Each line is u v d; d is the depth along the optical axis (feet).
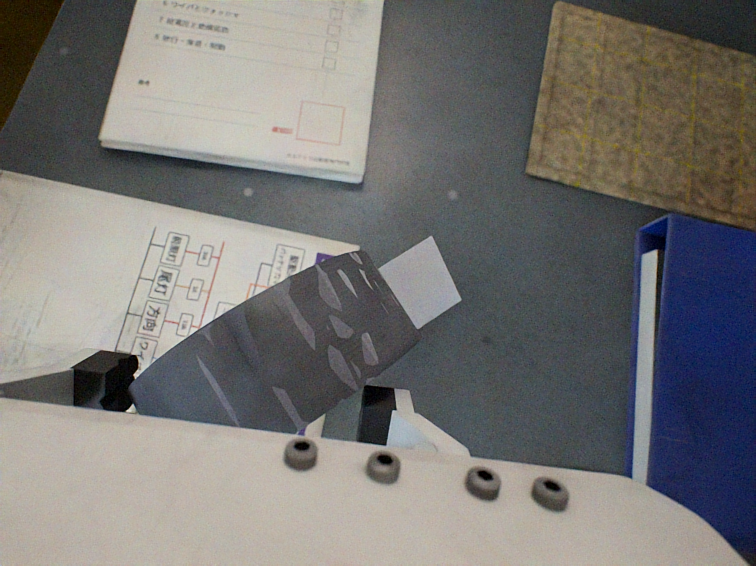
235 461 0.242
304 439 0.257
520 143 1.283
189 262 1.107
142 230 1.113
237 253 1.125
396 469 0.243
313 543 0.196
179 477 0.224
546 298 1.186
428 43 1.327
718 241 1.132
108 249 1.093
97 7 1.239
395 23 1.331
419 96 1.283
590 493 0.262
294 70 1.208
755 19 1.483
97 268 1.079
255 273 1.118
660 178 1.290
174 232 1.120
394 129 1.251
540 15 1.394
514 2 1.395
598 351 1.168
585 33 1.379
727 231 1.139
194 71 1.176
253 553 0.186
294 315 0.369
